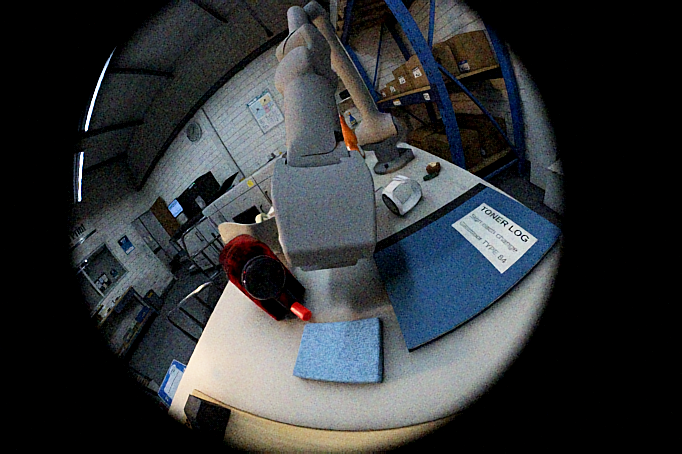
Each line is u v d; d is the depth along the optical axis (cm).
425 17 105.1
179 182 329.3
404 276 16.9
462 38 63.2
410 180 25.5
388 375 10.2
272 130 269.9
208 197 247.5
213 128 268.5
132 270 260.4
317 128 15.8
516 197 84.0
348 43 184.4
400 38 169.1
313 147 15.5
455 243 15.9
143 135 278.1
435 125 155.1
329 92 17.5
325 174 13.4
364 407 8.5
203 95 228.2
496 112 101.4
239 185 199.4
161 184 336.2
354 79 34.5
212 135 272.6
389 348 12.4
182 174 319.4
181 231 248.1
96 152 190.4
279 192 12.6
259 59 214.4
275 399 11.6
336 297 21.1
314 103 16.3
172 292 306.8
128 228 285.3
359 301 18.8
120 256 243.2
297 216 11.5
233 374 15.9
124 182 300.6
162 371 105.8
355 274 22.8
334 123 16.7
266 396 12.2
